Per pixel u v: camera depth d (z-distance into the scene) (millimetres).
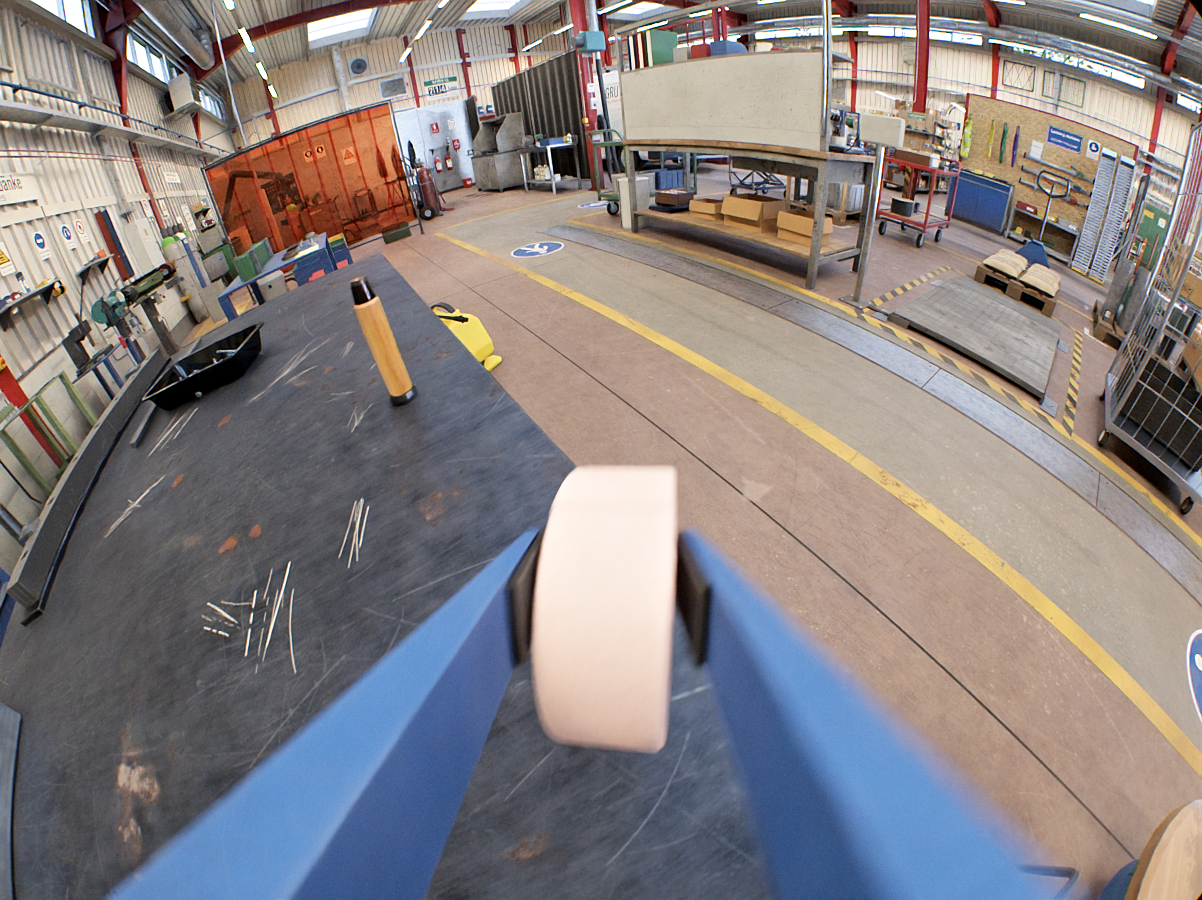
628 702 67
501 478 323
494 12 9720
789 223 2475
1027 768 499
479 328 1899
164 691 187
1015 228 4189
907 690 750
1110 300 1759
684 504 1273
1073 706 543
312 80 8863
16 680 149
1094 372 1561
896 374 1666
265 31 4926
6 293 1024
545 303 2543
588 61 4659
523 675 209
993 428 1334
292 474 357
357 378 481
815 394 1607
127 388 573
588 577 73
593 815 152
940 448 1299
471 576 260
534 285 2823
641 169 7592
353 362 519
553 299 2578
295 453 382
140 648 211
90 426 1956
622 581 71
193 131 5292
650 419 1589
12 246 1018
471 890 125
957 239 3746
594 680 68
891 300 2284
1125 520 847
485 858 138
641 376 1812
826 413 1513
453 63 10999
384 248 4950
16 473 1074
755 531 1167
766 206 2588
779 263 2823
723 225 2930
